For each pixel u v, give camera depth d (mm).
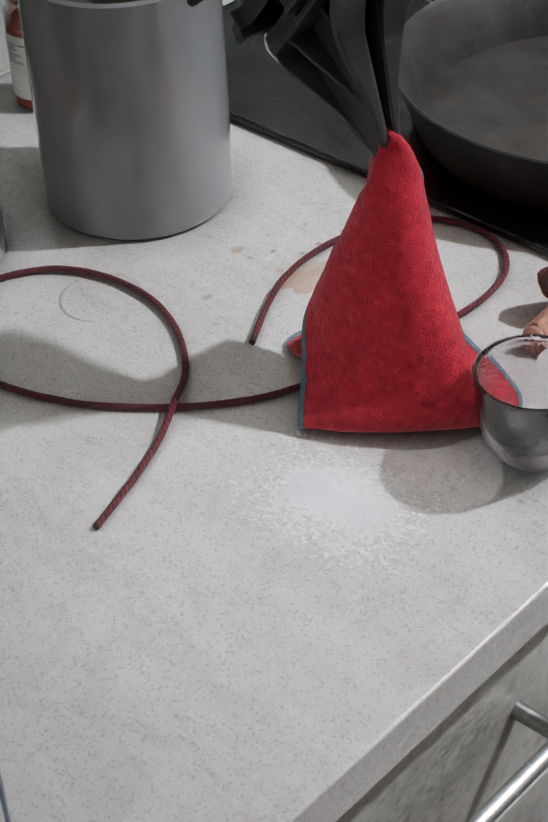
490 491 916
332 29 852
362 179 1161
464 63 1257
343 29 853
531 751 988
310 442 951
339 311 946
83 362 1013
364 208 921
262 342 1023
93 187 1088
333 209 1134
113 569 878
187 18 1033
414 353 927
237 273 1080
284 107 1227
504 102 1211
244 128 1219
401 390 933
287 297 1058
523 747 976
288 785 769
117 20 1014
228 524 902
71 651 835
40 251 1105
